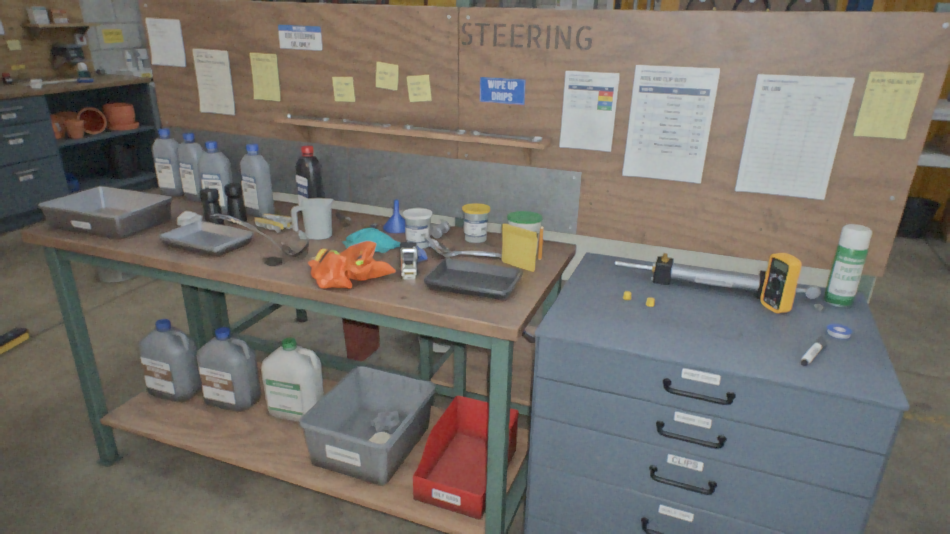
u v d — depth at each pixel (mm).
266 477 2285
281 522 2092
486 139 1843
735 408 1361
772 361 1370
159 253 1827
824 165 1624
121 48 5801
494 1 7400
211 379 2281
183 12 2176
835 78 1549
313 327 3319
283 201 2309
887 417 1252
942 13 1437
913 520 2159
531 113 1856
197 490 2223
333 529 2067
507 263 1798
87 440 2465
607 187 1852
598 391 1472
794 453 1349
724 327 1509
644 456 1489
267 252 1848
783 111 1614
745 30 1583
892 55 1495
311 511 2137
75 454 2391
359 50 1985
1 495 2199
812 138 1611
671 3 5204
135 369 2928
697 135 1707
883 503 2227
